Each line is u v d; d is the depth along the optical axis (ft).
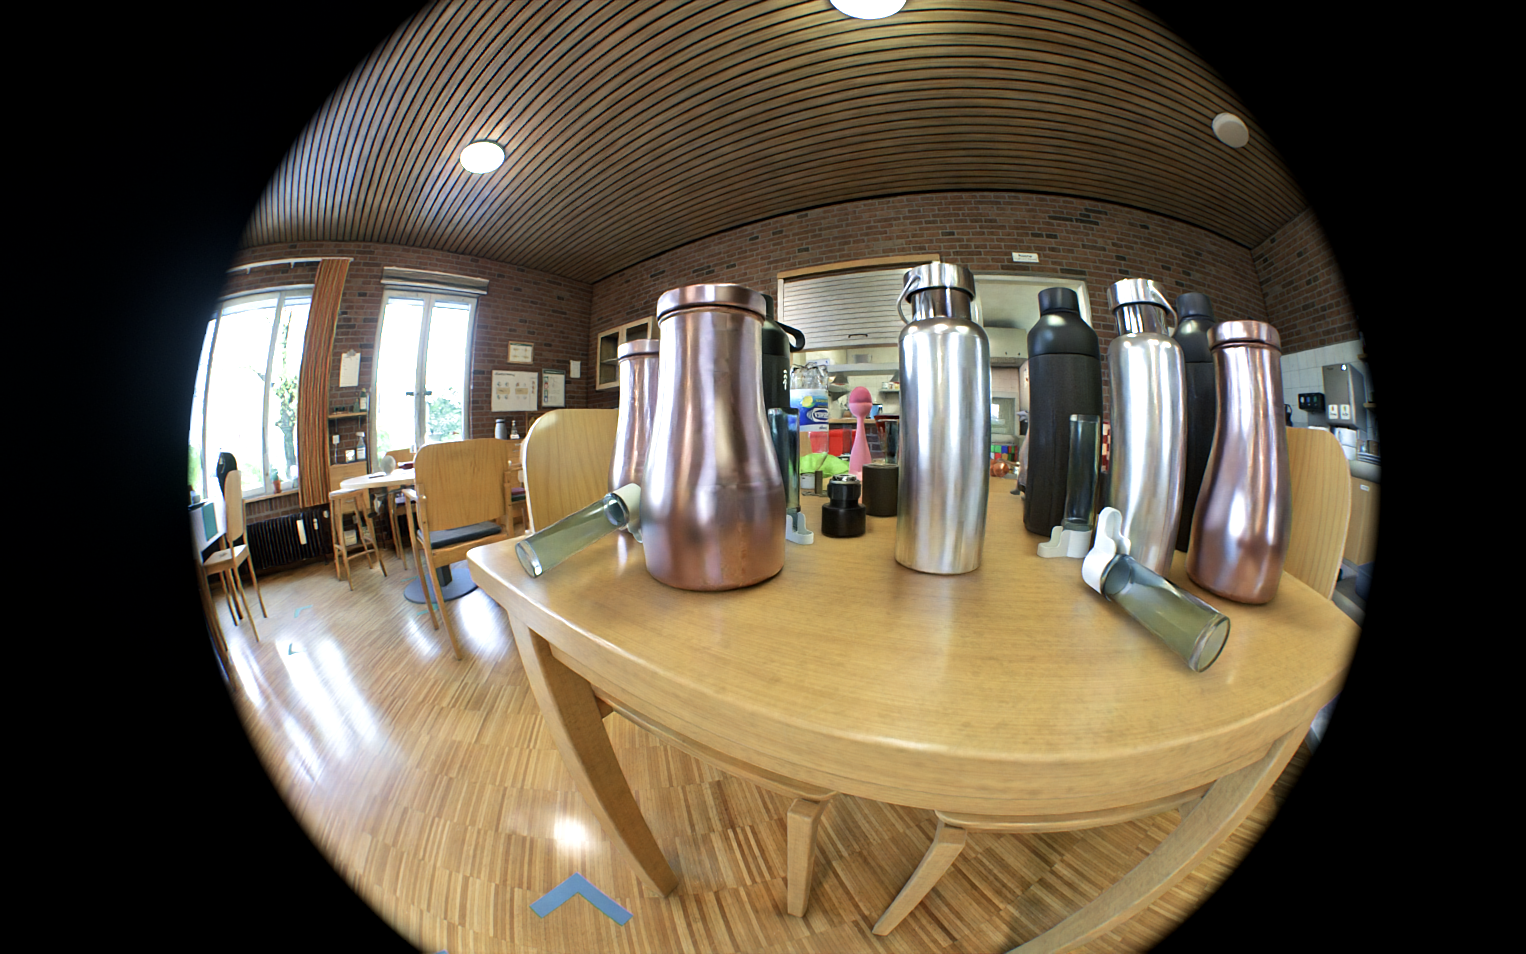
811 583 0.810
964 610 0.636
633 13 1.836
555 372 12.363
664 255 11.514
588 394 13.945
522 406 11.207
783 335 1.326
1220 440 0.447
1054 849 1.142
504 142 3.918
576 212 7.751
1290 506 0.232
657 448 0.764
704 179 7.385
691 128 5.293
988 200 6.950
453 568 6.039
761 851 1.666
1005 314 14.276
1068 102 2.755
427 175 3.495
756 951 0.816
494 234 7.511
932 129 5.025
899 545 0.908
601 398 13.578
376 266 4.790
